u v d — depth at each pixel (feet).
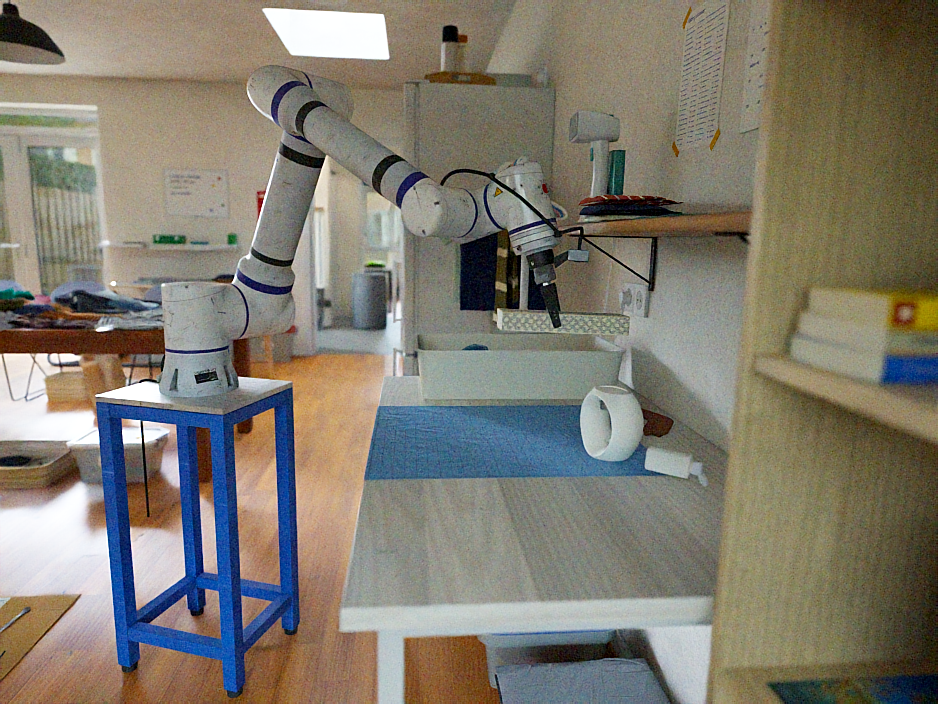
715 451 4.098
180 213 20.061
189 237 20.241
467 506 3.175
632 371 5.847
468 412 4.883
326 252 27.730
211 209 20.098
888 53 1.880
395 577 2.497
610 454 3.804
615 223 3.789
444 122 8.871
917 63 1.893
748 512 2.106
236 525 5.283
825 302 1.785
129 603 5.677
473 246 7.606
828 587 2.185
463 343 6.059
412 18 13.428
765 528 2.122
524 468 3.707
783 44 1.847
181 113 19.577
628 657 5.810
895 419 1.421
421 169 8.954
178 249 20.275
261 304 5.768
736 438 2.073
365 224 41.927
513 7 12.674
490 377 5.239
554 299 4.052
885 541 2.173
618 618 2.384
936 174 1.959
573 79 8.005
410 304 9.276
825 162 1.921
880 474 2.126
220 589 5.306
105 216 19.901
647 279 5.488
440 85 8.780
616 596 2.395
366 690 5.599
